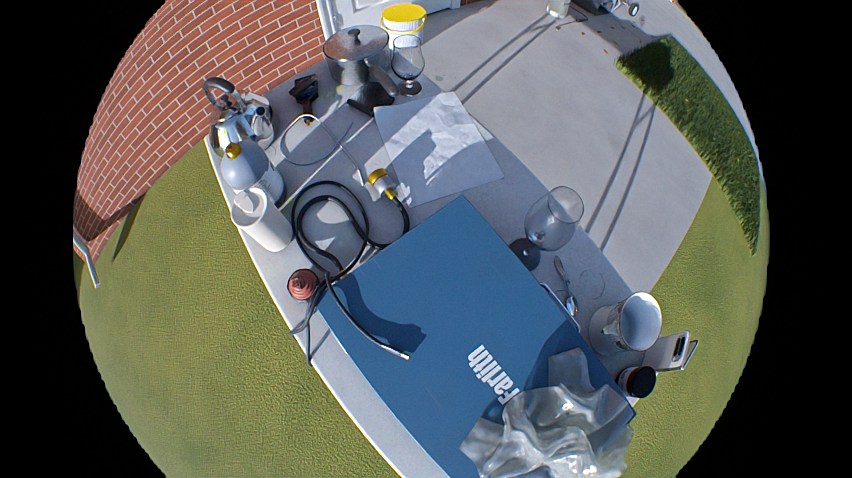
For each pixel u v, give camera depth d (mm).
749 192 1430
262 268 639
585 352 479
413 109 776
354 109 781
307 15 1477
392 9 1679
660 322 466
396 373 477
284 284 627
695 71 1938
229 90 570
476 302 514
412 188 696
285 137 756
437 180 702
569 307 602
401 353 478
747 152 1634
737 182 1467
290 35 1526
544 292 517
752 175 1509
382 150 733
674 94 1739
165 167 1567
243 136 670
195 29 1033
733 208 1461
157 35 826
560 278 625
